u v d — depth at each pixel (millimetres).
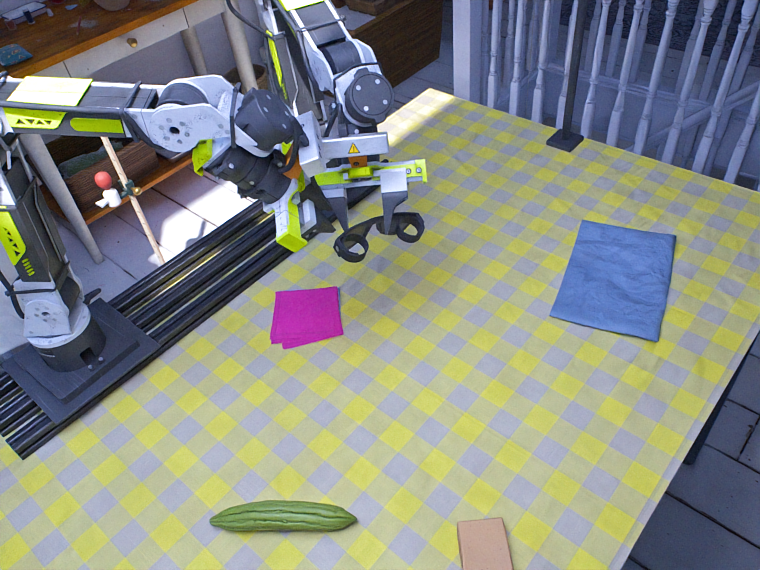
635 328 995
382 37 3137
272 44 1082
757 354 1982
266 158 780
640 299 1054
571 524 806
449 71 3476
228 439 942
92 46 2166
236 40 2634
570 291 1080
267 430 946
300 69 1114
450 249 1191
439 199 1301
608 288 1074
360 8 3122
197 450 933
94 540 851
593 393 939
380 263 1182
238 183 778
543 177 1321
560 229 1201
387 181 900
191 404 993
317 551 811
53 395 986
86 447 956
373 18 3087
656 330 990
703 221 1180
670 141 2425
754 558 1565
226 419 967
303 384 1000
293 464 902
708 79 2904
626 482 838
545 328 1034
